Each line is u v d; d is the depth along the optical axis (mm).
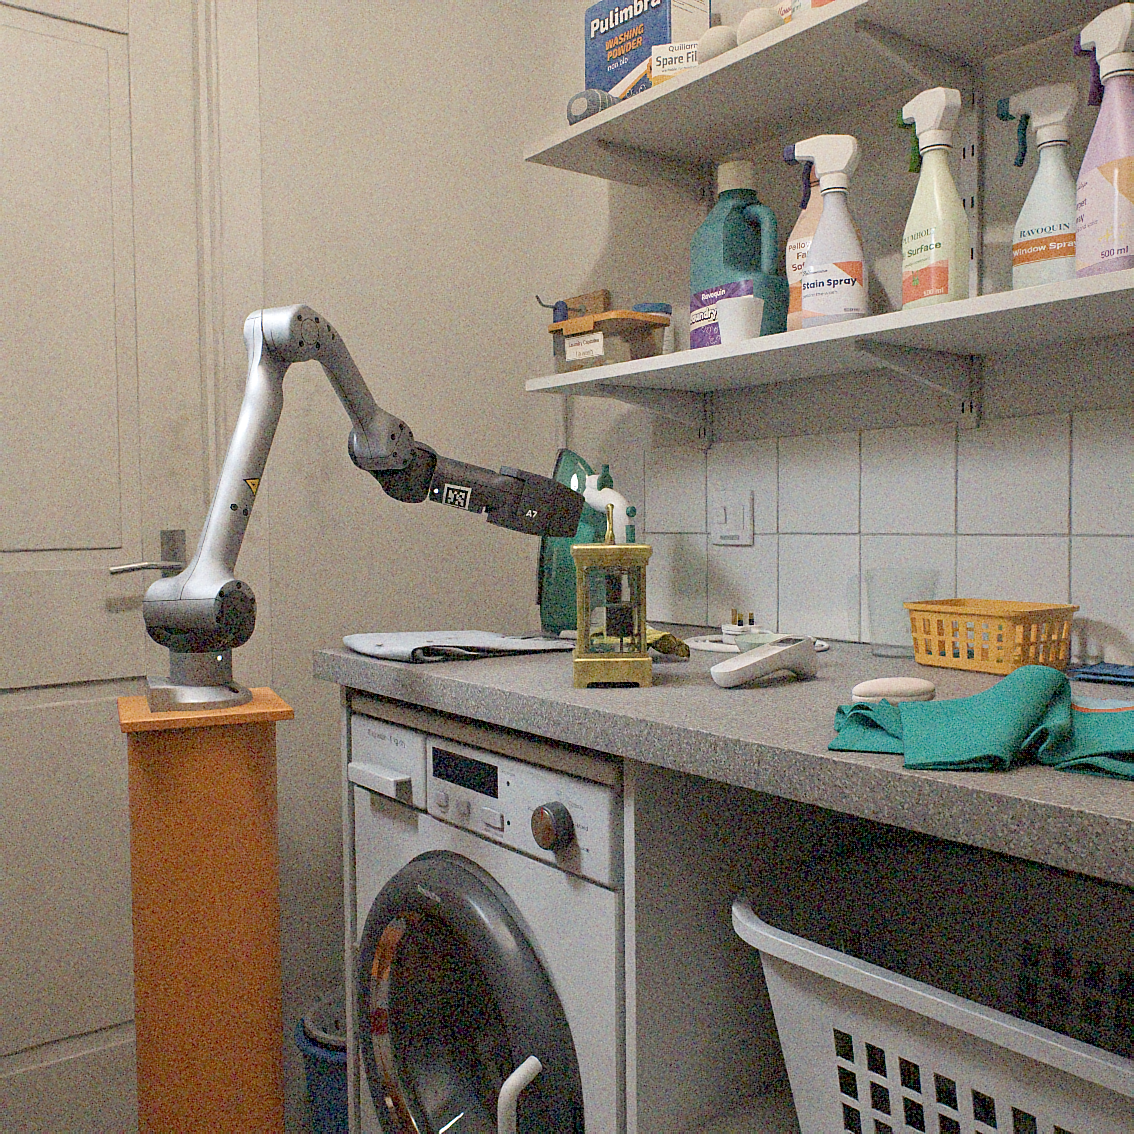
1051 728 787
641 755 1000
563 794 1165
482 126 2109
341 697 1581
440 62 2050
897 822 781
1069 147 1300
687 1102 1136
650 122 1567
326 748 1950
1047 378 1332
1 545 1681
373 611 1998
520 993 1190
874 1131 972
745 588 1732
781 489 1666
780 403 1668
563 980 1187
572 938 1172
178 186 1823
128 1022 1822
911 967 1237
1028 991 1380
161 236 1809
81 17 1726
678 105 1504
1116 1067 759
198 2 1802
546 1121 1159
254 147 1826
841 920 1191
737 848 1171
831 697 1099
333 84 1922
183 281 1833
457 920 1270
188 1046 1151
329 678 1517
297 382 1897
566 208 2069
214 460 1840
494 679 1247
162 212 1809
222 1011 1159
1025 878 1191
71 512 1740
